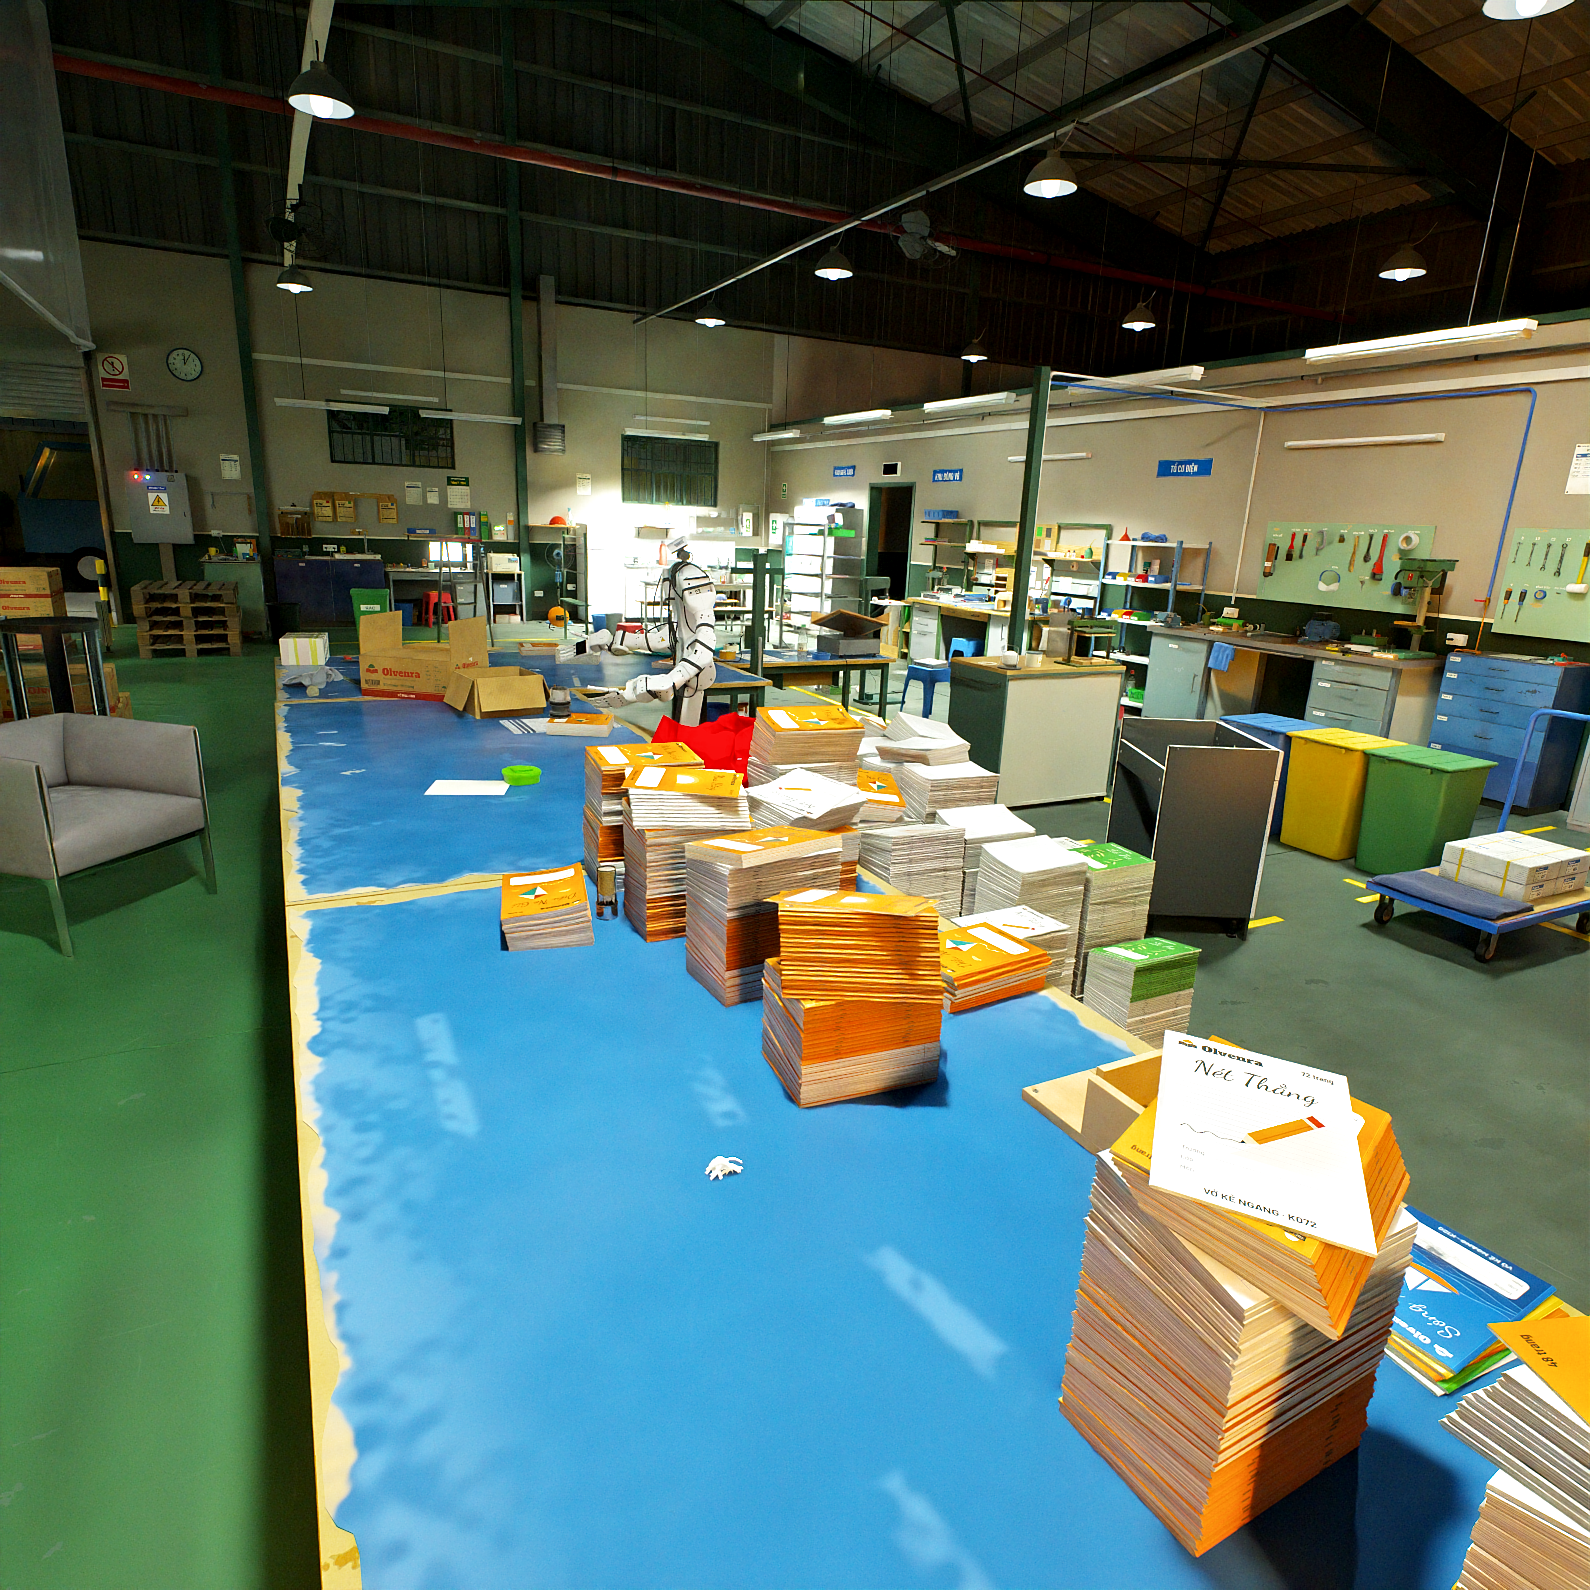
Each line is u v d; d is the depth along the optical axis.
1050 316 17.766
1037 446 6.927
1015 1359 1.070
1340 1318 0.783
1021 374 17.693
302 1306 2.070
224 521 12.797
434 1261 1.174
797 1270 1.184
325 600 12.991
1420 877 4.364
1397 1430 1.003
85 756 3.977
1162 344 19.115
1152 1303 0.883
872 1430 0.979
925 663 8.378
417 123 11.454
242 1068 2.922
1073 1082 1.578
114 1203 2.346
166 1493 1.671
